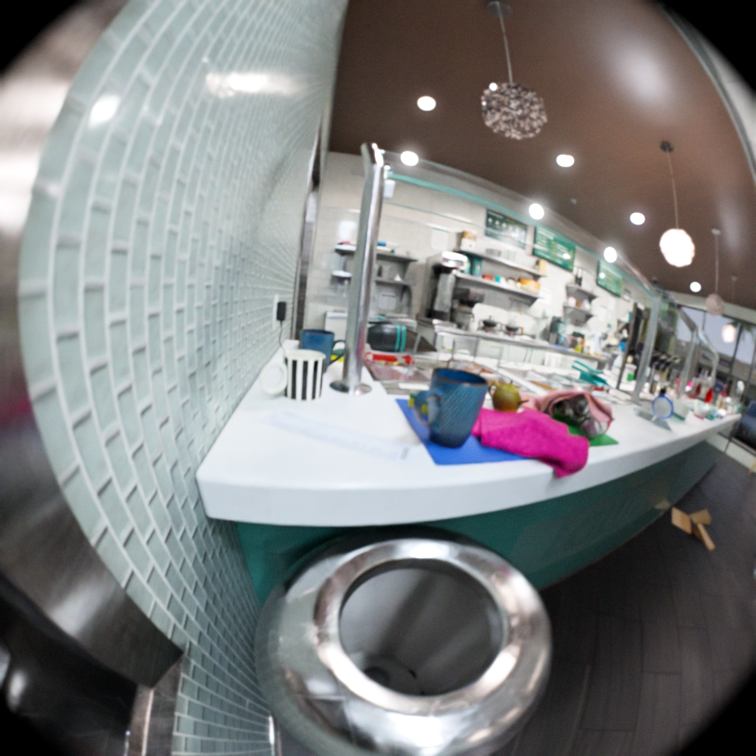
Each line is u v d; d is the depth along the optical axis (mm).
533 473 366
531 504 563
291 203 806
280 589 261
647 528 1116
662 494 941
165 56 55
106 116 52
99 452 119
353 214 2814
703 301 2673
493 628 229
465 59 832
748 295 1257
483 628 342
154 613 135
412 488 326
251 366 580
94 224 88
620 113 682
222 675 211
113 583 90
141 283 156
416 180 517
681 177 806
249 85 200
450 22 529
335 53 756
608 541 866
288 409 487
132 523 145
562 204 2561
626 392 1049
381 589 483
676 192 1024
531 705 111
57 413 83
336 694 138
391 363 1032
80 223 76
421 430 462
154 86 70
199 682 149
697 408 828
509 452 406
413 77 1128
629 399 917
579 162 1545
